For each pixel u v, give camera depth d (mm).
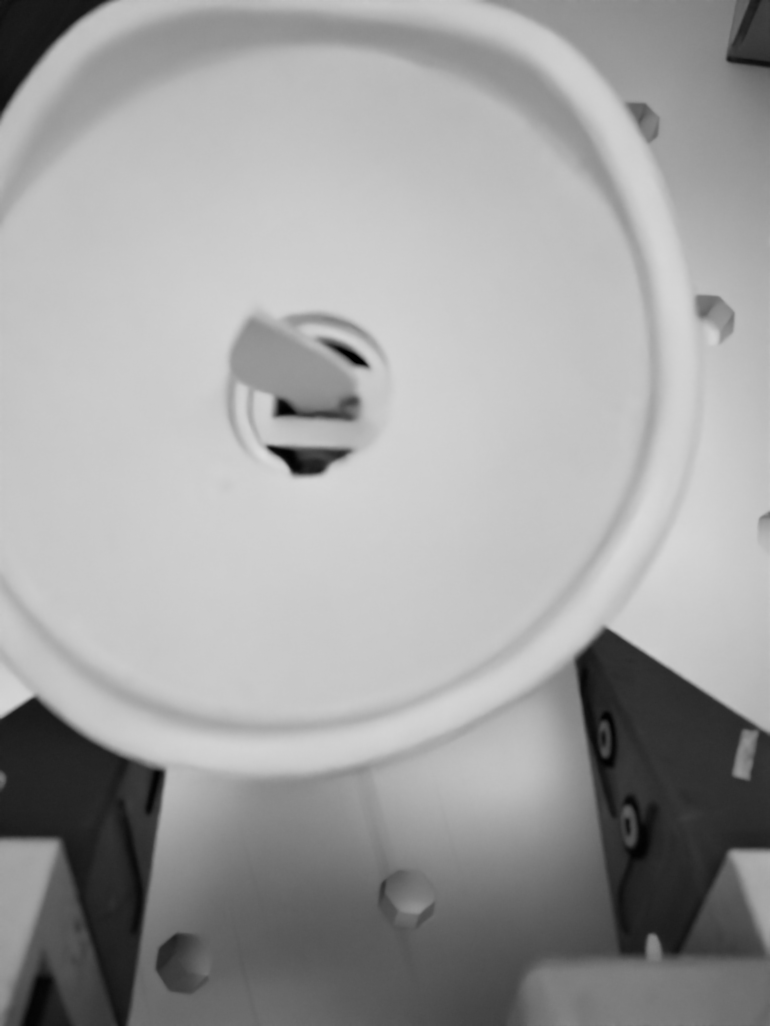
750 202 207
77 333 94
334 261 96
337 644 86
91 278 95
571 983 65
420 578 88
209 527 93
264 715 81
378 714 76
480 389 92
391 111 91
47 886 80
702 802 104
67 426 93
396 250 95
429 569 88
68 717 77
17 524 88
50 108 87
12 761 106
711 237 207
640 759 113
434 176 92
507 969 189
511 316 91
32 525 88
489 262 92
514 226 90
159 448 95
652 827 110
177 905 198
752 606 194
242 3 85
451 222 93
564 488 84
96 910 95
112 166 93
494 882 192
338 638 86
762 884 84
